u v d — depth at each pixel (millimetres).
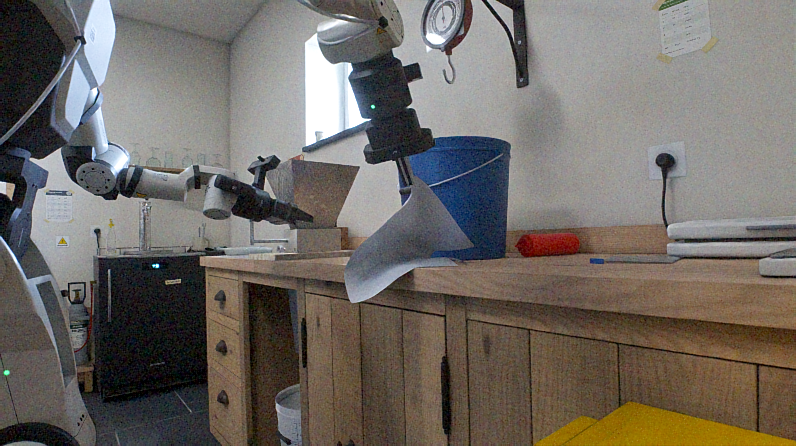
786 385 369
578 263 730
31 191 594
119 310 2413
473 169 917
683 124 952
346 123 2558
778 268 405
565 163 1183
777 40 813
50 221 2686
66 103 581
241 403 1497
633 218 1040
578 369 528
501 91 1354
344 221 2083
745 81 858
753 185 850
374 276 784
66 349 639
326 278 976
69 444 548
